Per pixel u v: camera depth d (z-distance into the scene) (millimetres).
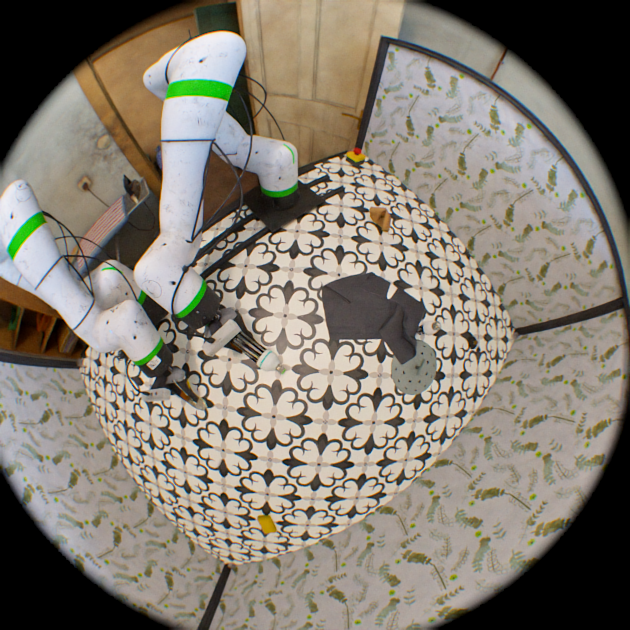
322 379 570
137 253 1290
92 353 557
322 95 629
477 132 267
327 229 672
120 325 295
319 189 716
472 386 561
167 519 406
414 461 508
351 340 595
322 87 571
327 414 549
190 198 301
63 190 350
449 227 698
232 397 554
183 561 237
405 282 637
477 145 310
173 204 289
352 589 143
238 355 580
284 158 442
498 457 285
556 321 336
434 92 251
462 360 582
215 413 541
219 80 128
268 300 616
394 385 567
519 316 558
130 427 506
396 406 553
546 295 370
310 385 566
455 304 625
